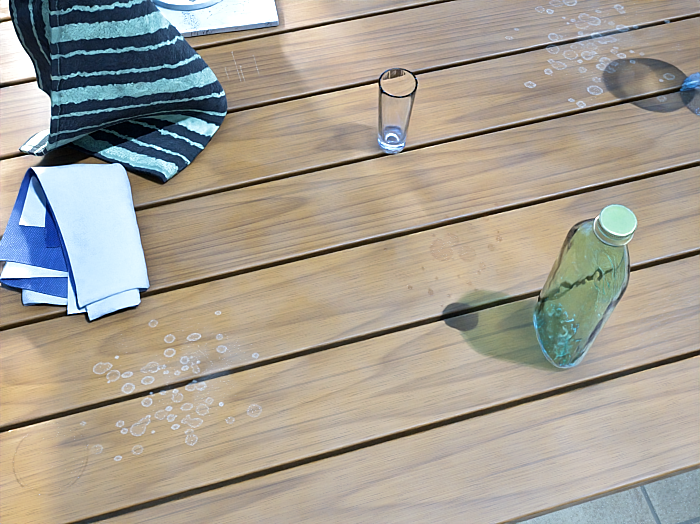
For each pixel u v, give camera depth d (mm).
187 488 755
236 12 1023
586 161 942
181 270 862
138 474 760
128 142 933
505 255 880
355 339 835
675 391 812
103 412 787
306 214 898
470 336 834
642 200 918
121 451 769
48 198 860
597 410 800
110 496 749
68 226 859
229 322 835
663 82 1001
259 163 929
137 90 850
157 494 751
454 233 892
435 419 792
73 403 790
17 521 737
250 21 1017
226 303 845
